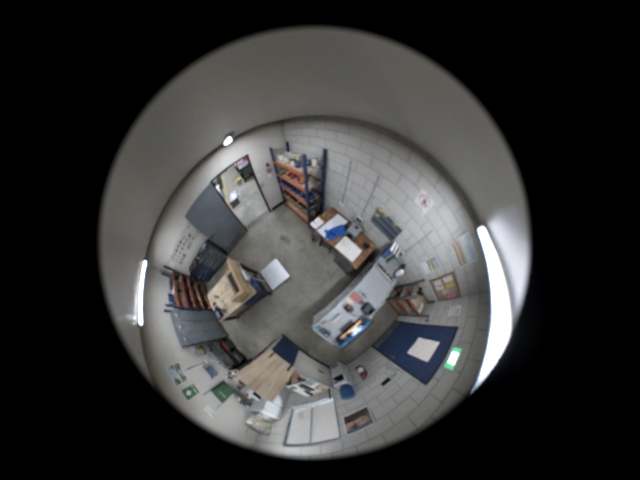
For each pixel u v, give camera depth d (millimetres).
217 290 1502
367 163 1057
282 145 1783
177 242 927
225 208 1910
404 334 1054
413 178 662
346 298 1452
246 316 2024
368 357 1201
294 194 2367
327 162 1564
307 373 824
